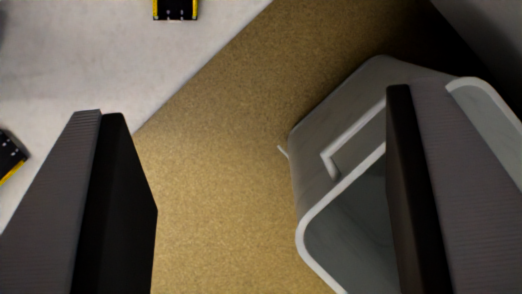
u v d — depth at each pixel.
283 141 1.353
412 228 0.050
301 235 0.868
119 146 0.060
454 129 0.055
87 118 0.061
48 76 0.458
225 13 0.454
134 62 0.459
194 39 0.457
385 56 1.285
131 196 0.062
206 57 0.461
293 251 1.409
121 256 0.057
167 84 0.464
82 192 0.055
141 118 0.469
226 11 0.454
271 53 1.311
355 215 1.360
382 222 1.367
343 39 1.311
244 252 1.405
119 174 0.059
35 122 0.465
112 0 0.448
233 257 1.406
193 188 1.367
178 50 0.459
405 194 0.053
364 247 1.238
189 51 0.459
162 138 1.340
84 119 0.061
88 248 0.052
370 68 1.237
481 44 1.124
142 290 0.063
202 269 1.409
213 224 1.387
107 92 0.463
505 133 0.928
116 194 0.058
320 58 1.318
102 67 0.459
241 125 1.342
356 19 1.303
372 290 1.024
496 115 0.890
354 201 1.353
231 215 1.384
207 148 1.349
